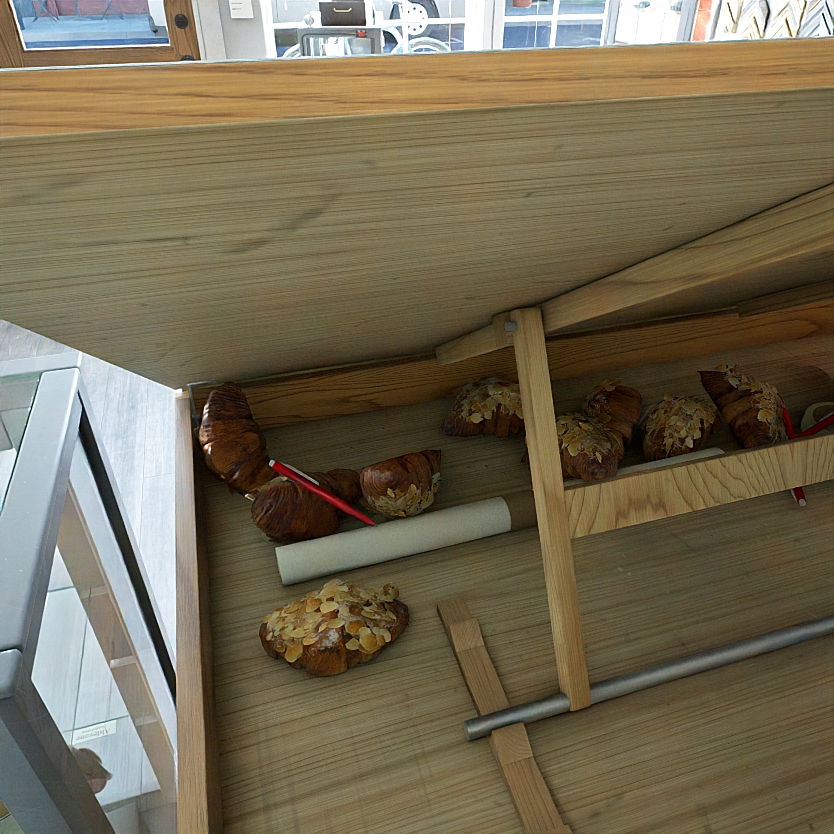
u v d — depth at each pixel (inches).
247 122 5.58
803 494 33.73
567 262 15.47
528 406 23.31
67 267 9.02
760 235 13.20
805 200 12.06
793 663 26.57
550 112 6.42
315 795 22.45
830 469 26.40
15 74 5.16
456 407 37.92
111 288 10.64
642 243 14.58
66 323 12.90
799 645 27.24
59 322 12.69
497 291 18.45
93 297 11.06
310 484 29.94
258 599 29.07
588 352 43.04
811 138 8.72
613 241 13.77
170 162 6.12
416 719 24.64
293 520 29.88
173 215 7.61
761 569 30.51
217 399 33.58
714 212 12.50
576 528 23.81
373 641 25.13
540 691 25.56
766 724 24.51
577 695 23.98
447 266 13.51
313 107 5.70
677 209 11.70
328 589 25.94
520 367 23.42
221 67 5.52
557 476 23.35
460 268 13.97
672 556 31.14
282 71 5.64
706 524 32.84
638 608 28.73
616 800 22.34
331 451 37.42
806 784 22.78
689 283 15.48
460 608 28.17
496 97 6.09
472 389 38.73
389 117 5.93
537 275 16.72
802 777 22.97
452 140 6.72
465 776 22.97
